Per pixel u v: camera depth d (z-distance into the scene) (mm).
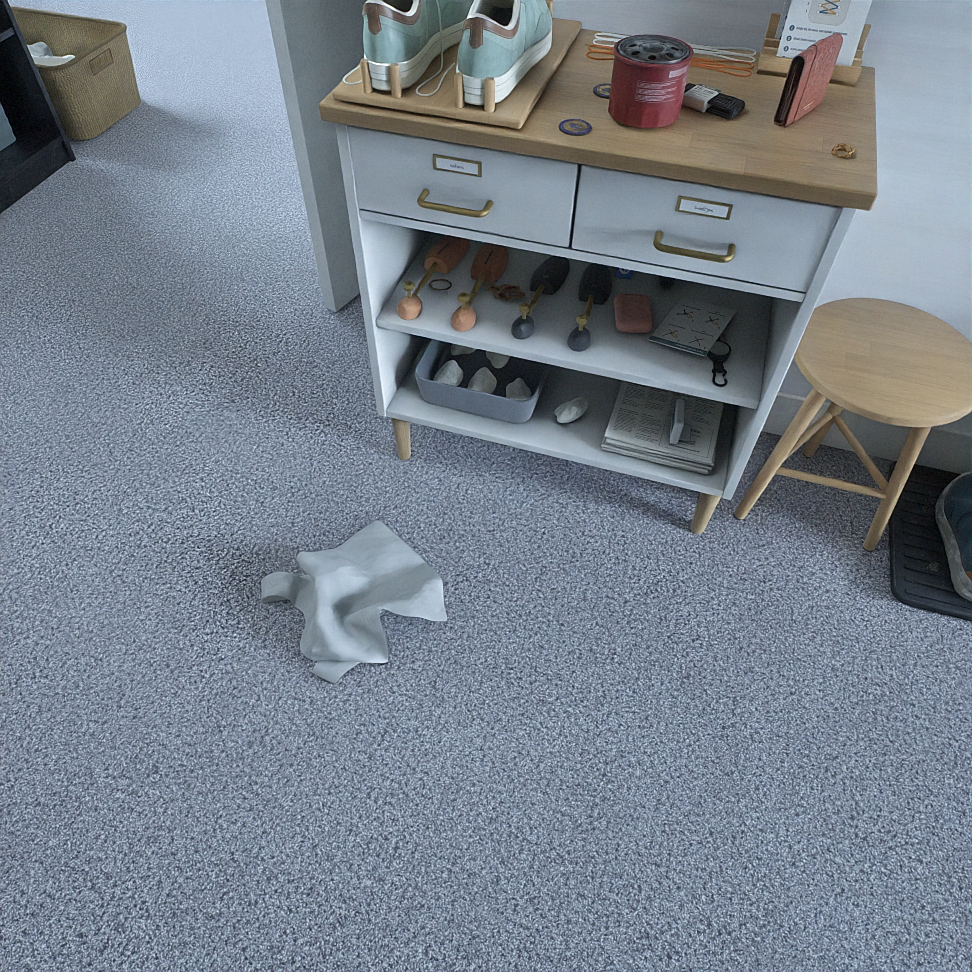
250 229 2216
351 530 1536
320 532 1532
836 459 1669
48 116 2342
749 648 1377
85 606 1420
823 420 1525
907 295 1384
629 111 968
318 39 1518
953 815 1197
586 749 1258
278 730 1274
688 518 1563
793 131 992
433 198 1111
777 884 1132
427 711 1297
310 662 1352
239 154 2491
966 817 1195
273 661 1353
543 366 1595
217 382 1806
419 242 1466
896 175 1236
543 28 1054
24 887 1121
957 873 1144
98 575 1463
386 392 1495
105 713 1290
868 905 1116
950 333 1293
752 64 1117
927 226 1282
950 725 1289
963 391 1203
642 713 1298
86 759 1240
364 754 1250
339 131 1073
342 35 1568
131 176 2398
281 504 1576
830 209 947
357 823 1182
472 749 1256
